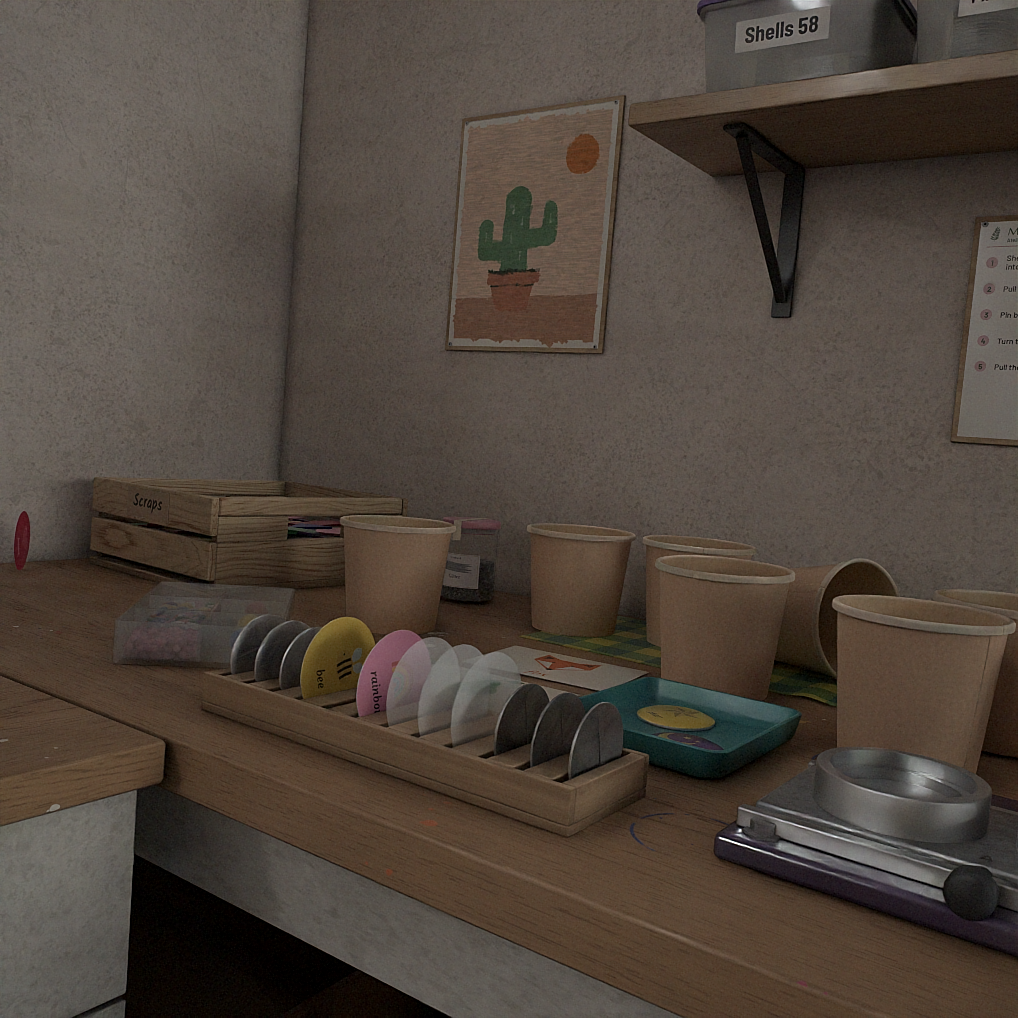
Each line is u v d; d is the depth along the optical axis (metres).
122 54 1.300
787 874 0.486
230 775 0.594
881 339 1.049
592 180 1.244
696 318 1.170
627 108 1.219
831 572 0.908
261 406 1.547
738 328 1.140
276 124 1.511
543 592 1.056
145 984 1.056
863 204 1.058
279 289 1.550
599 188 1.238
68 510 1.308
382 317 1.456
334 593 1.199
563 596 1.043
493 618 1.121
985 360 0.987
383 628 0.985
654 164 1.199
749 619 0.811
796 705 0.838
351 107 1.487
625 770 0.565
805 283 1.095
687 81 1.173
